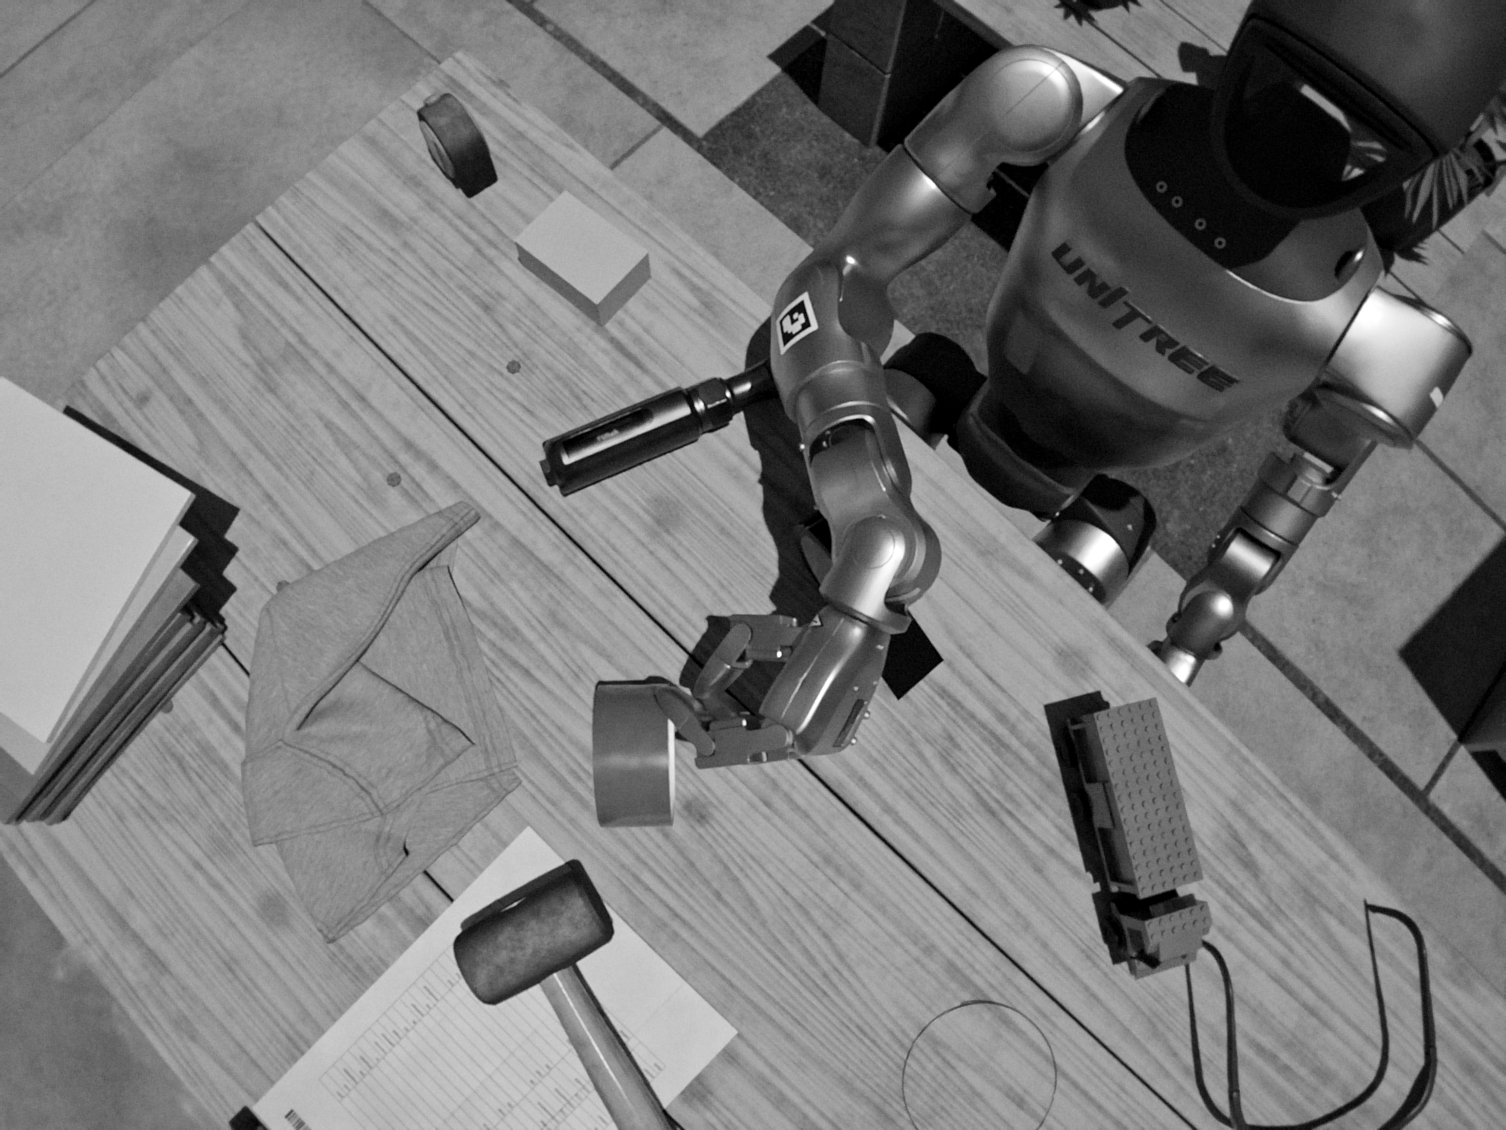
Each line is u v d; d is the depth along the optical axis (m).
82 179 1.758
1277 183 0.461
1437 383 0.520
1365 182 0.418
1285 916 0.696
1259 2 0.374
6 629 0.615
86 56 1.825
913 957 0.683
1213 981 0.684
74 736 0.618
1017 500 0.912
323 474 0.748
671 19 1.864
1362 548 1.665
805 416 0.606
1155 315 0.562
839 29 1.602
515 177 0.811
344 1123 0.643
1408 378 0.519
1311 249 0.508
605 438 0.714
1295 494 0.729
